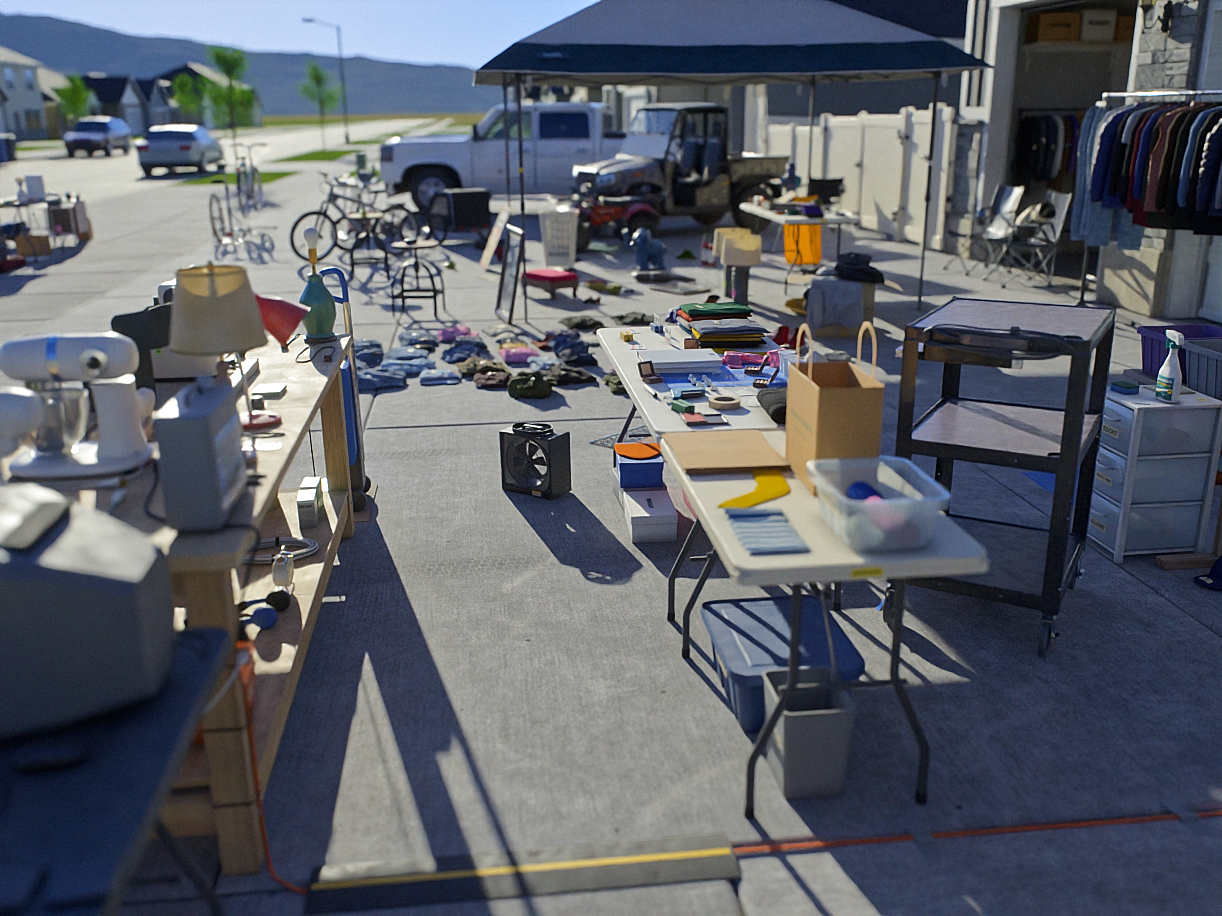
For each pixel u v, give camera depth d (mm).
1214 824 2789
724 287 10696
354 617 3990
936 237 13769
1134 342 8465
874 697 3408
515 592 4182
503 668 3612
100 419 2841
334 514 4390
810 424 2977
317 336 4433
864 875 2618
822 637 3332
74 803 1681
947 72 9891
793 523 2784
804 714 2805
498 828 2805
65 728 1888
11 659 1788
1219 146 7232
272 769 3069
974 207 12946
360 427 5038
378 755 3130
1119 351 8161
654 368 4356
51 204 15069
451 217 15050
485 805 2899
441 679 3546
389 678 3556
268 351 4292
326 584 3977
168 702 1968
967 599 4079
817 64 8948
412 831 2797
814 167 18576
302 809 2891
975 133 12855
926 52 9112
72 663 1831
